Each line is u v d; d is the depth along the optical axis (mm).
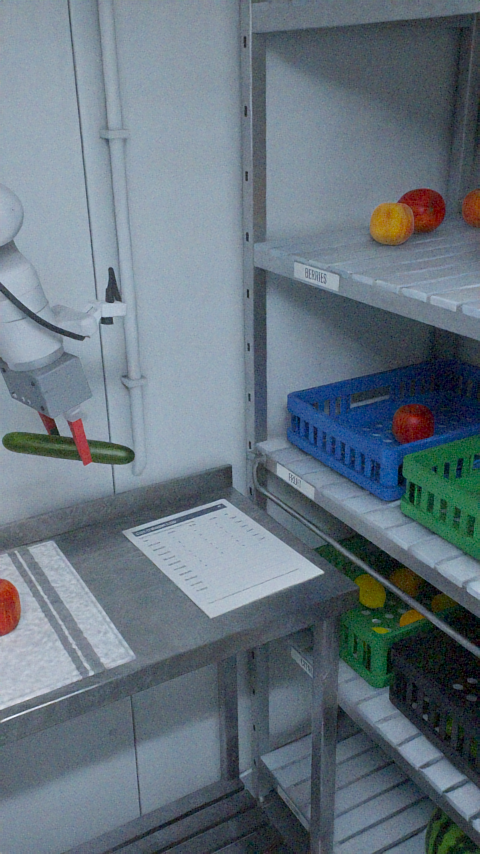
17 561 1367
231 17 1314
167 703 1747
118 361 1419
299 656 1600
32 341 959
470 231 1455
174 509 1522
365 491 1381
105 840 1702
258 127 1356
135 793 1790
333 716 1390
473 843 1479
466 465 1343
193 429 1543
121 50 1249
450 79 1558
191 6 1278
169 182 1355
